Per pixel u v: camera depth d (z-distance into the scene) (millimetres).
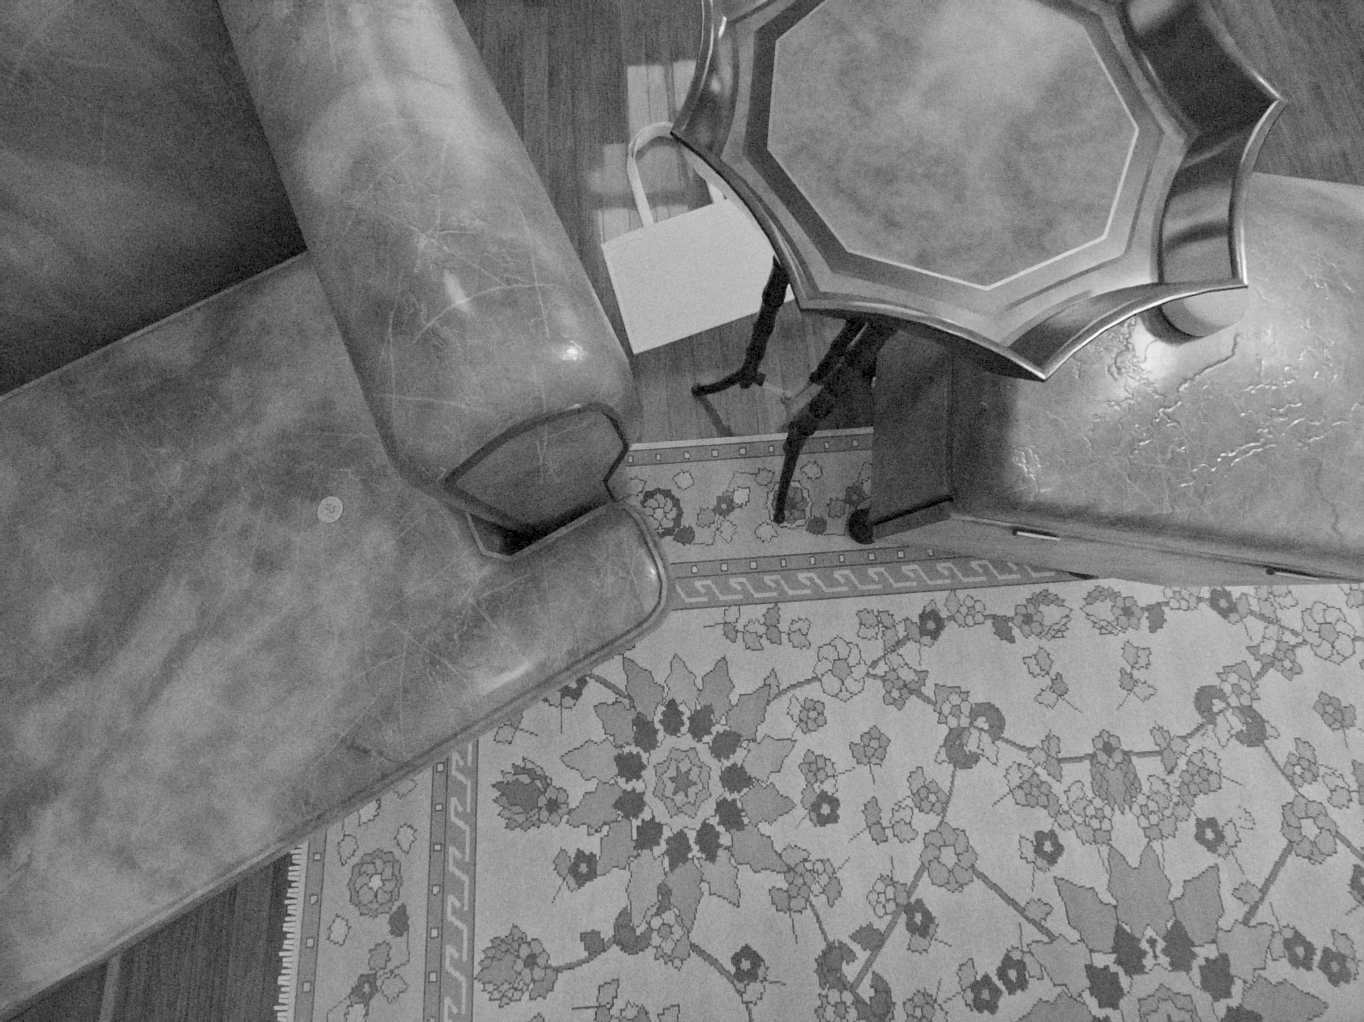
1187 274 273
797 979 698
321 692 367
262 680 365
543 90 1040
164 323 451
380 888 726
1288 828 734
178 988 706
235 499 404
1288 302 424
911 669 785
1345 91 1024
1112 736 762
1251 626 795
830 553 824
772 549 827
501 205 264
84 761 354
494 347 238
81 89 333
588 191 986
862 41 327
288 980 707
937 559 821
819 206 297
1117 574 642
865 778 752
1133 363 418
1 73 314
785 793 748
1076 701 773
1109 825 736
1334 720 765
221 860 355
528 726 771
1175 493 413
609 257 950
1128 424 412
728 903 718
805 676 784
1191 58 304
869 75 320
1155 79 317
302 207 271
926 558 822
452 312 238
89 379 436
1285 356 415
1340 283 430
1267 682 777
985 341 247
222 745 356
